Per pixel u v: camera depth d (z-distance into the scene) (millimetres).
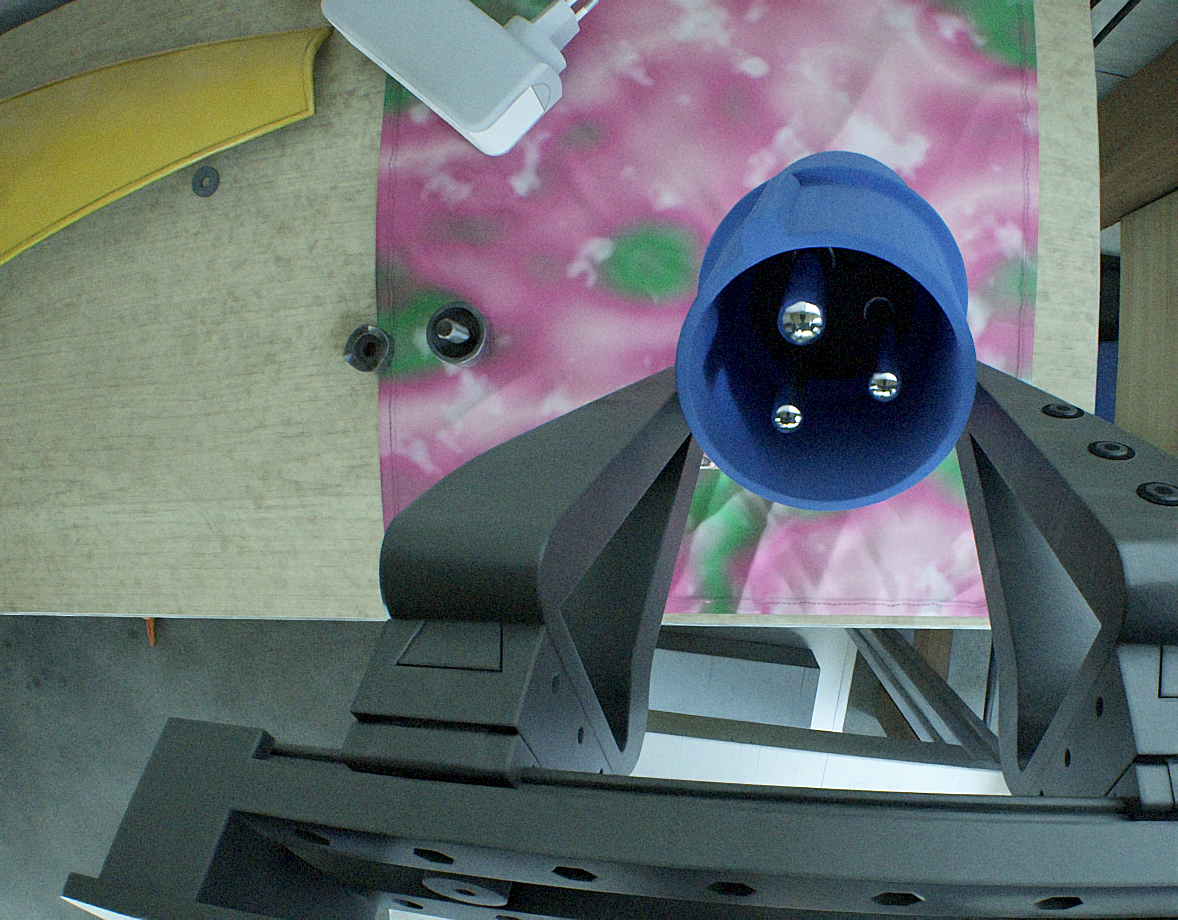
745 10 346
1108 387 1177
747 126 362
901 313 135
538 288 381
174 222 368
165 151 333
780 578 418
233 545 413
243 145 359
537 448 97
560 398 395
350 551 414
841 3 344
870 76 354
